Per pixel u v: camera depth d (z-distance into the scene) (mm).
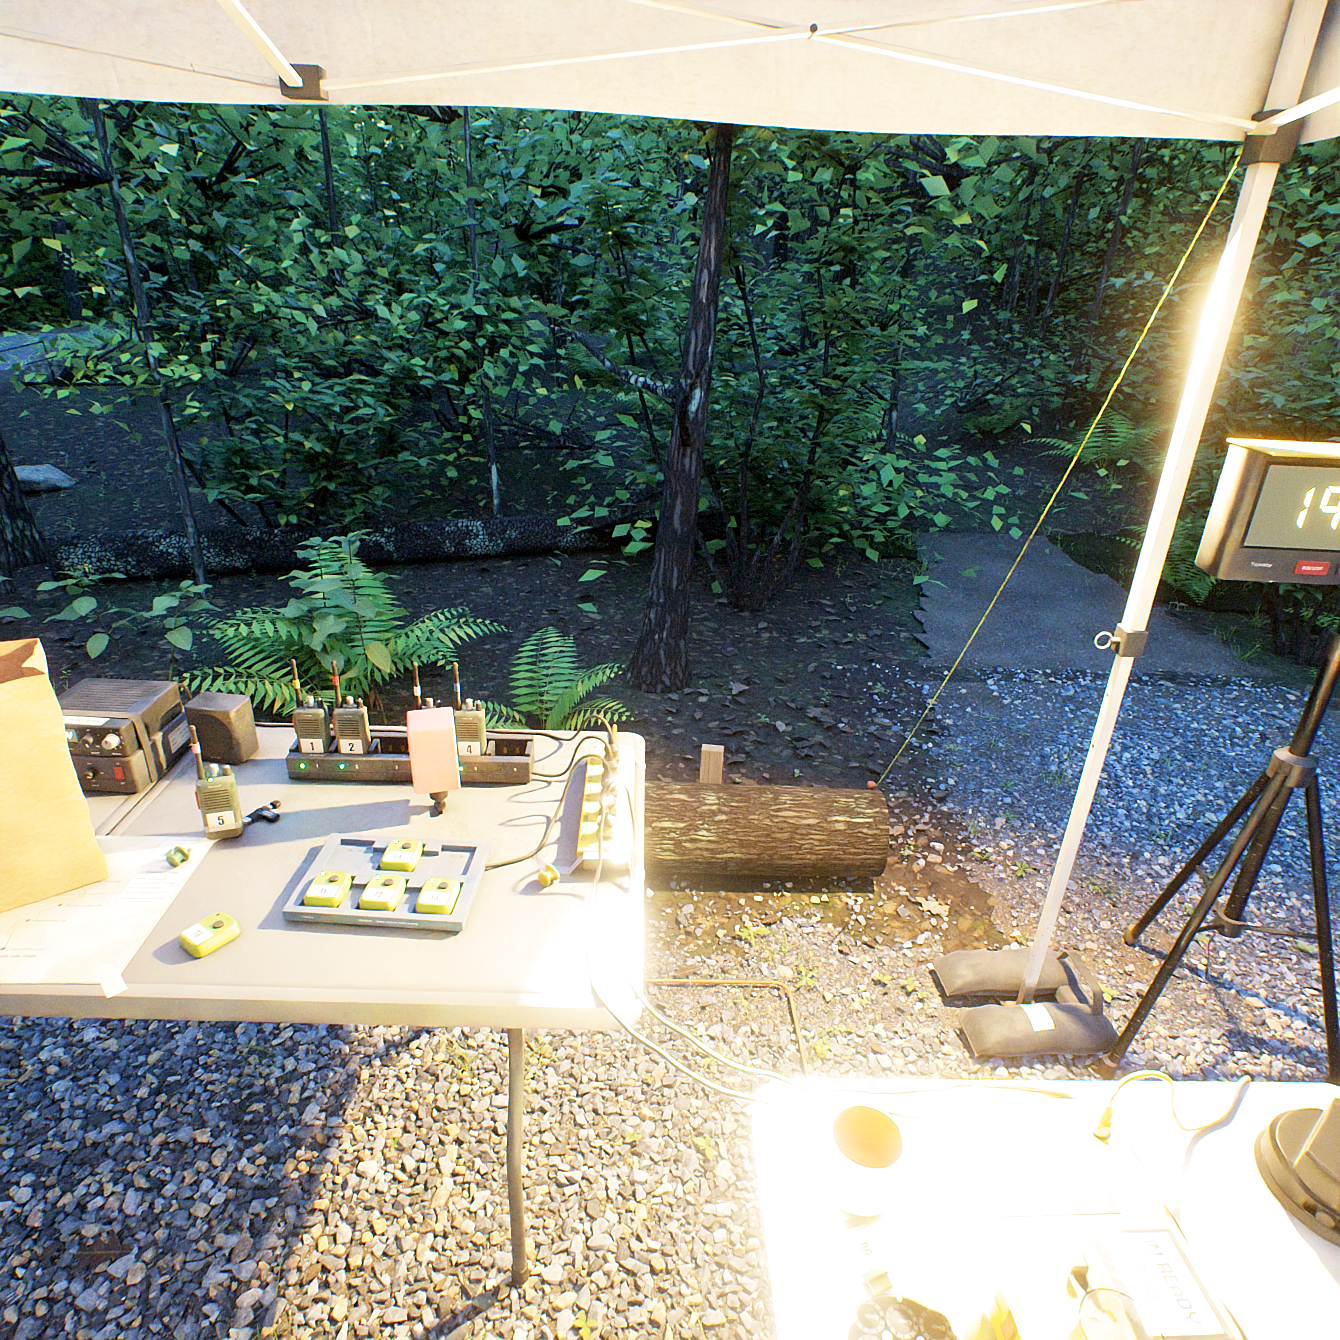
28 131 3127
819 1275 835
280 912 1279
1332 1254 869
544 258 4936
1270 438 6711
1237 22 1296
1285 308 11834
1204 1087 1049
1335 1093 1047
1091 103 1341
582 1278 1511
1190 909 2476
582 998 1150
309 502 4826
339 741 1606
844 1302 813
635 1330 1446
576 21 1292
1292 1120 964
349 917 1251
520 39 1302
